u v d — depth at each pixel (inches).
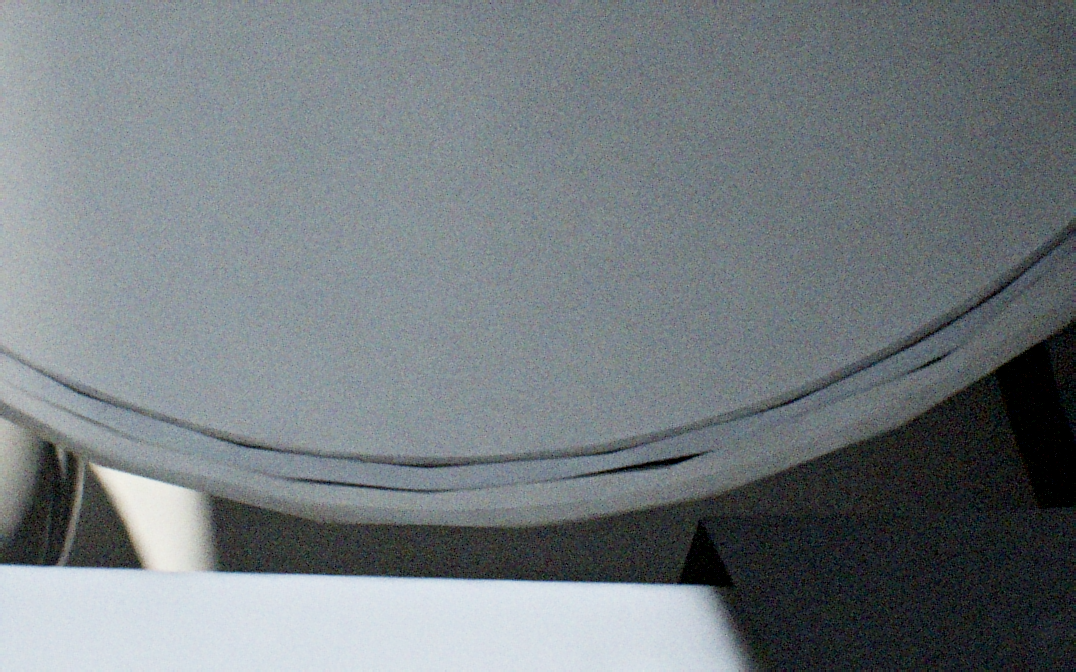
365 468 5.61
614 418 5.51
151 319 5.66
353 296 5.59
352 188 5.58
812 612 1.97
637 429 5.50
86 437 5.68
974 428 10.12
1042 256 5.37
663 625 2.04
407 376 5.58
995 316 5.36
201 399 5.65
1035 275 5.37
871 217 5.41
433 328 5.56
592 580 10.38
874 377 5.43
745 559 2.08
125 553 10.69
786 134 5.43
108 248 5.67
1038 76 5.34
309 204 5.60
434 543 10.48
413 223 5.56
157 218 5.65
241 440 5.65
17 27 5.69
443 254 5.55
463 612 2.06
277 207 5.61
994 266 5.37
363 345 5.59
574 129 5.50
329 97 5.58
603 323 5.50
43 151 5.69
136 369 5.67
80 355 5.69
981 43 5.36
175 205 5.65
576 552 10.39
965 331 5.39
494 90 5.52
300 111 5.59
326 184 5.59
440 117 5.55
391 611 2.05
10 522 8.95
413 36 5.55
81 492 9.64
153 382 5.67
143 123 5.65
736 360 5.46
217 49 5.62
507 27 5.52
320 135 5.59
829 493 10.22
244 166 5.62
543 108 5.51
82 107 5.67
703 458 5.46
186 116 5.64
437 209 5.55
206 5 5.62
